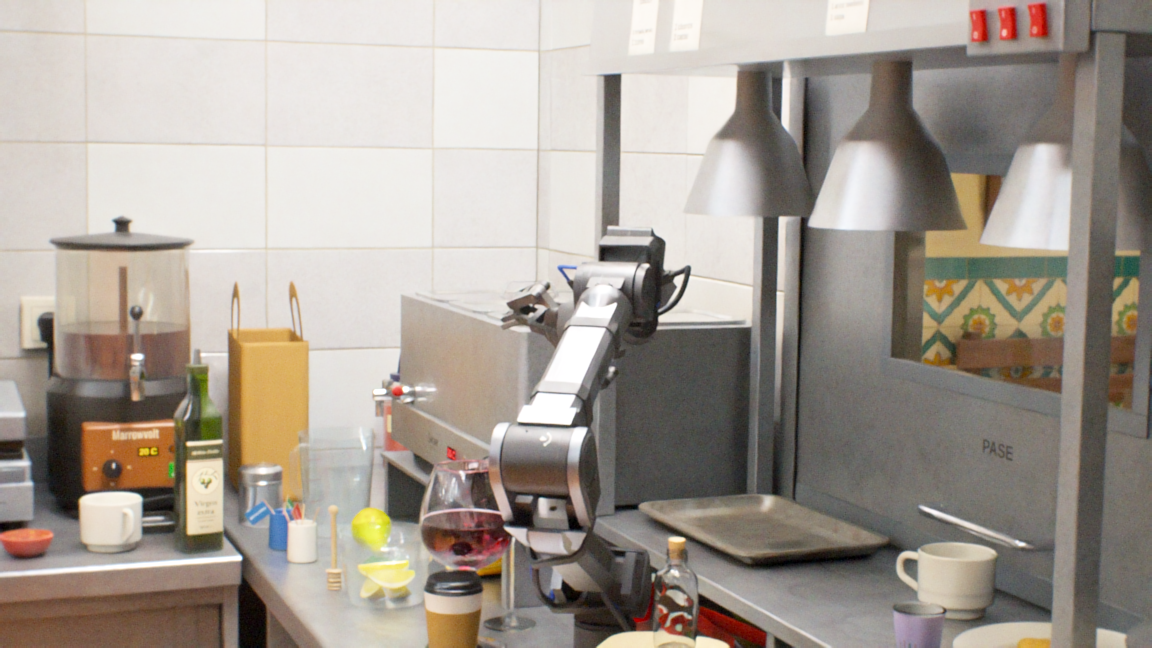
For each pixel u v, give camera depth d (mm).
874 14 1541
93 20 2958
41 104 2941
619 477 2280
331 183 3135
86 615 2460
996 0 1339
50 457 2752
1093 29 1274
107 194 2996
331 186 3136
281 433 2847
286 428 2849
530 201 3277
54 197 2965
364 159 3153
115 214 3004
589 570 1666
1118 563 1691
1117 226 1436
